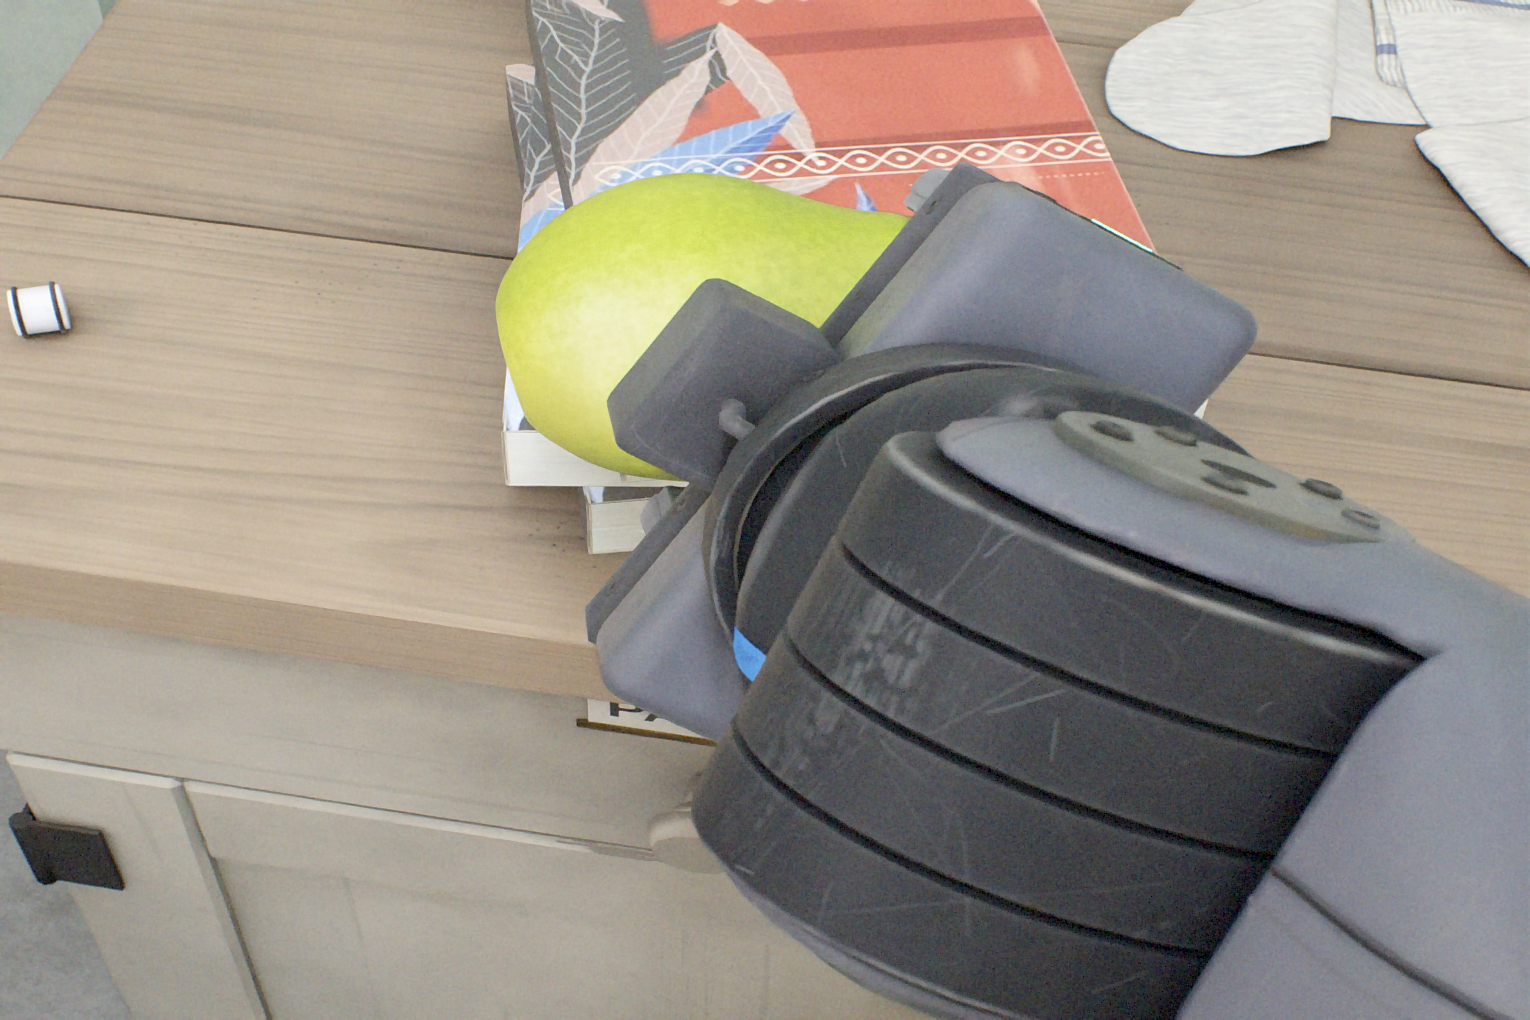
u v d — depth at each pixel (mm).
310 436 677
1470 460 682
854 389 331
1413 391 701
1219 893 241
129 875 876
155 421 679
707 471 372
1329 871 231
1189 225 752
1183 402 367
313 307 715
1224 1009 237
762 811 255
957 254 359
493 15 823
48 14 1133
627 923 851
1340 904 228
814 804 250
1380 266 741
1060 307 360
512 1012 940
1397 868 223
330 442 675
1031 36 694
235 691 742
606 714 712
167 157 764
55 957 1329
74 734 786
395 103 786
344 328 709
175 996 972
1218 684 233
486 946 890
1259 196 763
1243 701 233
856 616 251
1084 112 669
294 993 963
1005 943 241
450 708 727
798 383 369
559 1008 928
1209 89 793
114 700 761
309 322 710
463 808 782
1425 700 229
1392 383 703
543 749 739
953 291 359
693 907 817
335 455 672
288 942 919
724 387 368
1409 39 814
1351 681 235
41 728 787
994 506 243
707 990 889
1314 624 237
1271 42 802
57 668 750
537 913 857
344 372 695
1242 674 233
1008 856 239
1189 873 239
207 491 661
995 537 239
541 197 676
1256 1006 233
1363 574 241
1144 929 241
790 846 251
